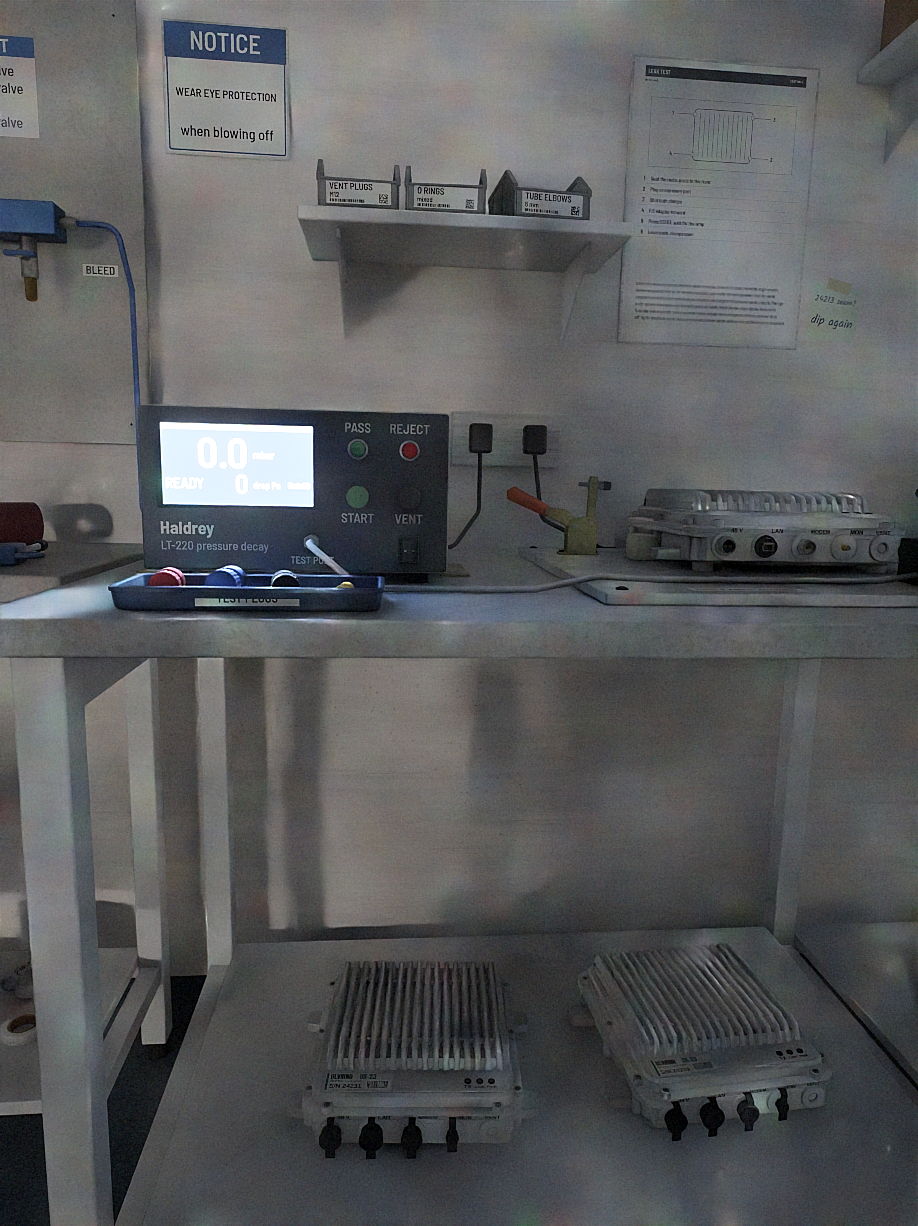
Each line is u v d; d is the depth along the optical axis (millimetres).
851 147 1255
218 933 1284
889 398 1327
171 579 638
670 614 658
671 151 1225
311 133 1179
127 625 583
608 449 1296
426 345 1243
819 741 1417
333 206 1013
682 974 1116
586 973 1177
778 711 1400
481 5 1172
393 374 1245
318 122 1177
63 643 581
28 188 1139
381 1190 867
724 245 1255
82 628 580
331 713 1324
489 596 739
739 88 1219
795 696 1312
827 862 1457
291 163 1183
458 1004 1044
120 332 1181
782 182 1248
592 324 1262
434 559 797
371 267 1217
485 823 1382
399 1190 868
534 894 1412
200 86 1150
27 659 609
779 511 930
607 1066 1060
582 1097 1005
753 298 1273
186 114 1154
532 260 1177
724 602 707
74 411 1193
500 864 1397
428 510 789
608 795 1395
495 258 1171
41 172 1137
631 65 1200
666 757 1394
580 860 1410
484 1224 830
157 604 616
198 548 773
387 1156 911
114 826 1321
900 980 1261
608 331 1266
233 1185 869
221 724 1229
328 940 1390
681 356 1283
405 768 1352
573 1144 933
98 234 1157
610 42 1197
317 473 771
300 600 625
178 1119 957
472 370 1256
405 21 1166
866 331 1305
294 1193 861
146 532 766
